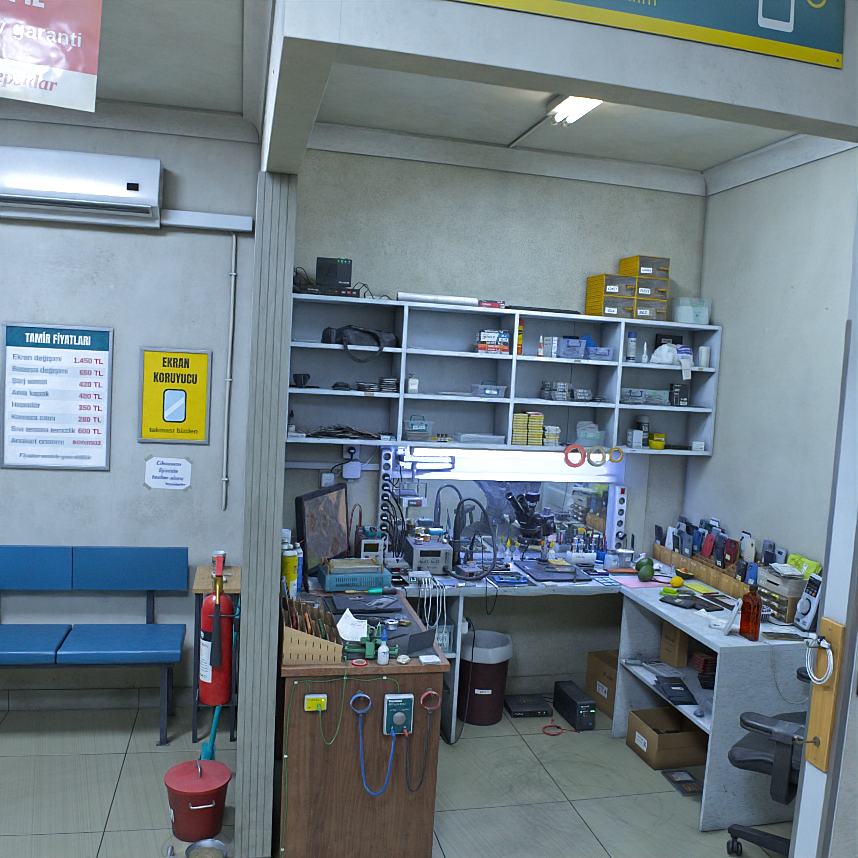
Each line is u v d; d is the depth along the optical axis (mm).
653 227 4248
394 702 2612
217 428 3825
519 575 3868
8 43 1611
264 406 2473
